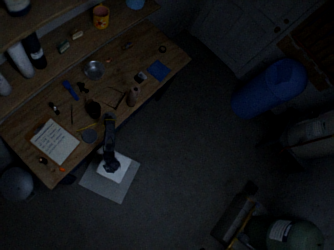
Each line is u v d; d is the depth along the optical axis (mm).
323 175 2305
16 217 1775
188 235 2240
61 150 1311
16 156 1770
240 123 2890
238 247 2064
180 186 2380
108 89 1535
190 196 2380
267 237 1741
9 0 552
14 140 1234
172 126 2566
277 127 3087
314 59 2074
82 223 1960
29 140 1264
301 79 2030
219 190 2509
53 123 1342
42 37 1002
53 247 1804
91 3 1119
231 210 2348
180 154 2493
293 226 1574
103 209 2063
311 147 2189
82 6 1080
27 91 907
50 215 1887
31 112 1318
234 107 2864
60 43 1024
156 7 1288
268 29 2296
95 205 2050
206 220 2352
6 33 602
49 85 1407
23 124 1280
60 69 987
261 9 2186
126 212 2123
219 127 2766
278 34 2258
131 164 2274
